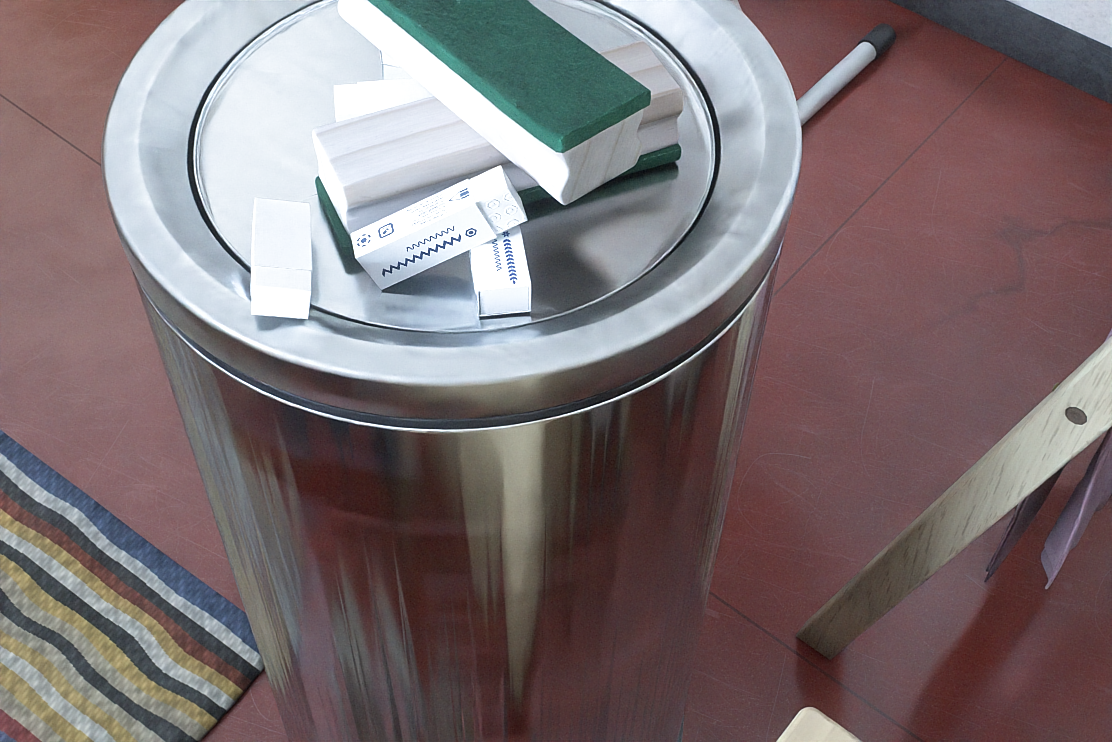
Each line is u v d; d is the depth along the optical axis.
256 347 0.507
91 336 1.290
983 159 1.465
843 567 1.147
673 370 0.543
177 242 0.538
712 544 0.742
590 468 0.563
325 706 0.769
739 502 1.186
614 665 0.727
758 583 1.136
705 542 0.718
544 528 0.587
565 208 0.578
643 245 0.566
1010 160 1.465
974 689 1.080
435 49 0.533
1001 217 1.411
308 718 0.810
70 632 1.092
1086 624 1.118
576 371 0.506
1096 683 1.085
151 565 1.131
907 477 1.206
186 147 0.590
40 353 1.276
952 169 1.455
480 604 0.629
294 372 0.508
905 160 1.462
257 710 1.058
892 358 1.290
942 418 1.247
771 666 1.089
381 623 0.652
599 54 0.527
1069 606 1.128
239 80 0.623
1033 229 1.401
